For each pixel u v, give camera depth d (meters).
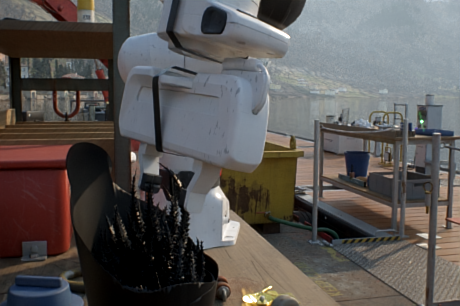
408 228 4.664
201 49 0.472
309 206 5.714
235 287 0.777
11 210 0.894
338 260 3.747
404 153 4.307
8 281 0.792
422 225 4.774
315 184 4.143
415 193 4.652
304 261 3.722
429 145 7.836
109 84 2.193
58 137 1.480
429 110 7.783
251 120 0.426
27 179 0.896
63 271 0.840
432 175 2.645
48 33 1.265
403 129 4.303
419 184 4.998
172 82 0.477
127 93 0.557
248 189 4.293
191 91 0.472
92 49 1.711
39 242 0.906
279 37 0.445
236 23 0.418
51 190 0.907
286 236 4.384
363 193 5.053
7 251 0.899
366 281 3.320
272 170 4.301
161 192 0.986
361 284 3.267
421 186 4.967
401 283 3.267
